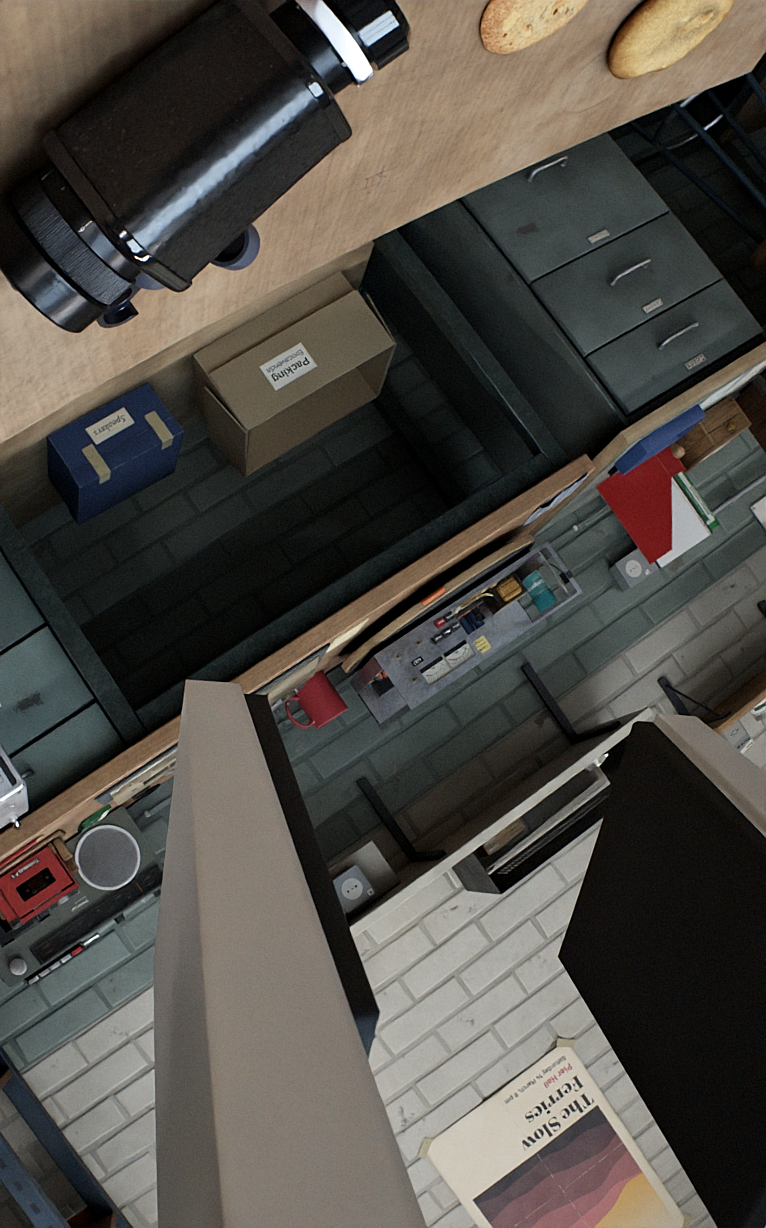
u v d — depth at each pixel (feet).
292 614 6.191
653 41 1.624
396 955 7.920
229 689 0.235
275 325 6.998
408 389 8.649
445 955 7.974
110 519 8.092
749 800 0.227
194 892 0.168
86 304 1.125
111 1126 7.399
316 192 1.598
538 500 6.444
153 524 8.137
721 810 0.227
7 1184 5.720
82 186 1.029
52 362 1.592
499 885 7.460
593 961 0.274
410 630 7.285
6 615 6.012
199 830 0.178
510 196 6.788
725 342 6.870
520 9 1.348
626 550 8.722
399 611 6.920
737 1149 0.207
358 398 7.945
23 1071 7.378
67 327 1.143
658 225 6.945
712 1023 0.221
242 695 0.233
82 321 1.151
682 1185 7.976
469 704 8.304
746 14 1.813
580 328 6.698
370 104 1.433
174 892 0.212
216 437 7.602
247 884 0.166
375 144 1.557
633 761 0.263
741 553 8.898
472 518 6.456
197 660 8.036
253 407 6.894
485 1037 7.923
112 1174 7.356
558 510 7.835
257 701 0.236
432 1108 7.791
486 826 7.234
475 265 7.041
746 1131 0.205
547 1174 7.803
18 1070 7.373
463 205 6.884
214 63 0.996
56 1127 7.163
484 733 8.287
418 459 8.280
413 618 6.560
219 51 0.994
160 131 1.013
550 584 8.567
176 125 1.009
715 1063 0.218
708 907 0.227
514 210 6.773
